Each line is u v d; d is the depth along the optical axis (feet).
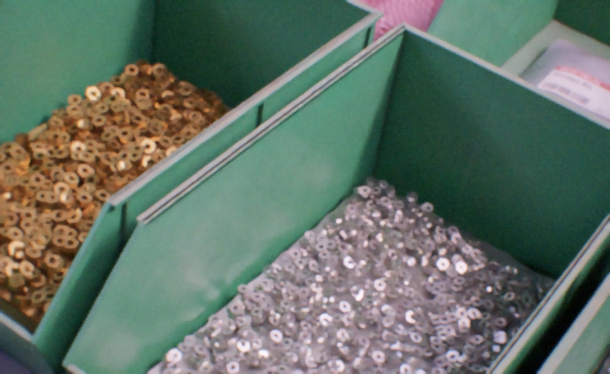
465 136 2.745
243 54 3.031
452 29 2.971
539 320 2.020
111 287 2.076
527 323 2.010
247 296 2.527
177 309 2.363
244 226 2.450
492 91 2.635
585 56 3.422
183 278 2.317
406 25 2.698
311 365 2.385
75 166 2.751
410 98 2.784
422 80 2.736
